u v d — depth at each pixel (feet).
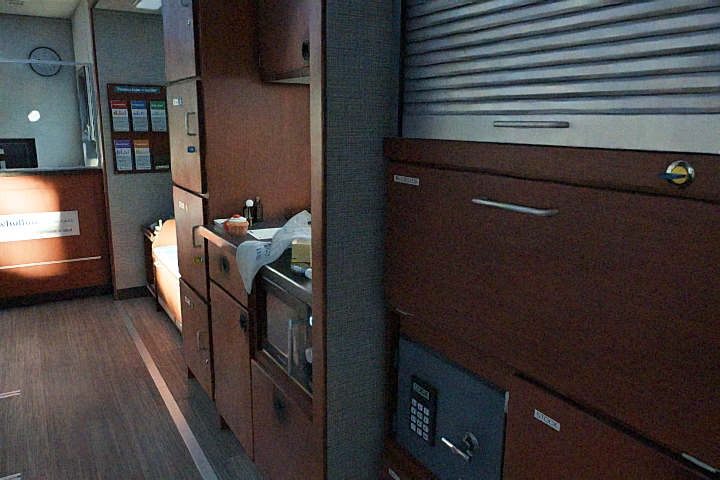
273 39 6.699
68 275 13.186
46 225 12.757
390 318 4.534
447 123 3.705
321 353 4.368
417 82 3.969
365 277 4.419
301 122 7.690
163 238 12.437
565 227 2.871
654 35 2.483
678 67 2.400
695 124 2.345
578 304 2.850
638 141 2.569
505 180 3.198
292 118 7.610
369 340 4.559
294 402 5.231
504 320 3.319
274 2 6.565
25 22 15.755
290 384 5.427
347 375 4.511
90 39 12.833
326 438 4.520
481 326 3.499
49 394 8.856
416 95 3.994
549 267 2.987
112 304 13.146
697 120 2.336
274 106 7.446
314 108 4.044
